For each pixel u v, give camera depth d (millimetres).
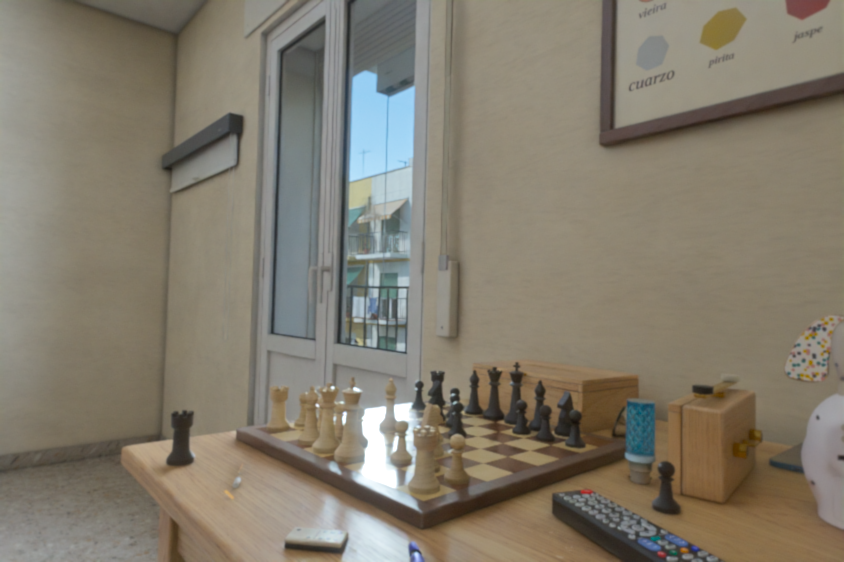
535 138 1263
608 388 912
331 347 1972
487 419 881
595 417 890
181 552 684
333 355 1959
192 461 670
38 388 3017
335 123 2007
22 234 2975
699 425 592
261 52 2493
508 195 1318
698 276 972
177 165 3325
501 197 1335
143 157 3361
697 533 502
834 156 829
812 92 836
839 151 825
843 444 518
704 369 958
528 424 828
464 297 1419
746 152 921
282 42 2383
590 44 1161
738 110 914
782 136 882
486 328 1356
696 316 972
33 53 3015
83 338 3152
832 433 524
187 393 3070
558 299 1196
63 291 3092
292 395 2216
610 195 1110
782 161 881
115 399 3255
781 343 871
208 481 605
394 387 801
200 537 495
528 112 1282
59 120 3087
